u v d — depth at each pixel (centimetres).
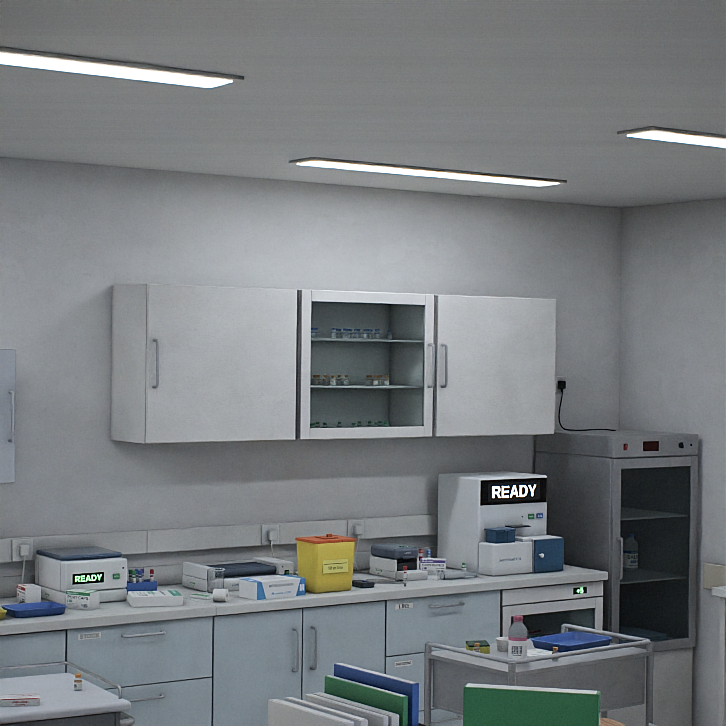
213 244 688.5
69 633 588.8
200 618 618.9
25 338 641.6
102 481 661.1
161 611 607.5
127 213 665.8
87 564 620.8
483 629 696.3
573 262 802.0
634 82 446.6
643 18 362.4
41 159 642.0
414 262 747.6
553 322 751.7
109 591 626.2
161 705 610.1
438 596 682.5
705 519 772.3
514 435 782.4
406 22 369.7
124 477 666.6
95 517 659.6
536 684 522.3
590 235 808.1
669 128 534.0
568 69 427.6
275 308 667.4
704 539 772.8
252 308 661.3
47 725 432.4
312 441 717.7
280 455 708.5
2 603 621.4
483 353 728.8
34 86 465.2
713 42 388.9
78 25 377.5
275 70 434.3
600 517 748.4
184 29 380.7
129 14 364.5
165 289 639.0
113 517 664.1
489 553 714.3
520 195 763.0
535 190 739.3
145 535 666.8
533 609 711.9
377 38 388.8
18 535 641.1
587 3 347.7
